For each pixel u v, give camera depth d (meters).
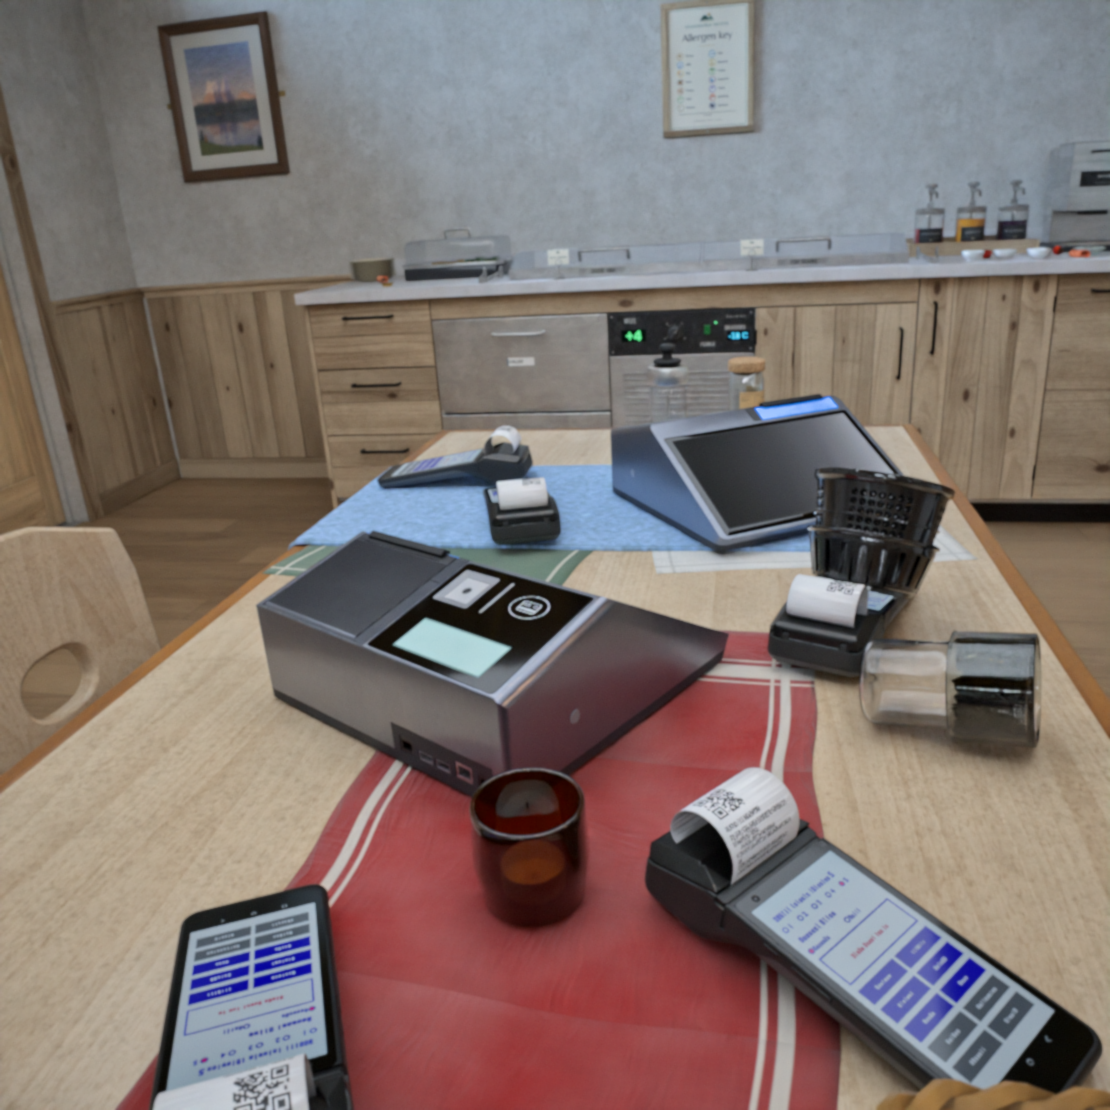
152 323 4.193
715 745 0.672
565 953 0.492
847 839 0.566
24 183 3.466
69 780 0.679
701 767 0.647
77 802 0.652
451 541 1.115
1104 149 2.877
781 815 0.491
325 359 3.385
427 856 0.575
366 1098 0.415
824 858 0.491
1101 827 0.558
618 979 0.473
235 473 4.390
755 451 1.110
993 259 2.904
